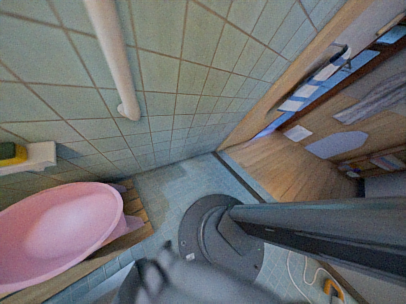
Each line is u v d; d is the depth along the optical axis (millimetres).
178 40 230
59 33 161
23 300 343
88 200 392
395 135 1241
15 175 335
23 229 294
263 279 552
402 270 187
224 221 565
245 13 242
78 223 344
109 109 290
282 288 547
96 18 131
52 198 335
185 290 84
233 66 349
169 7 187
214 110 514
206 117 535
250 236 540
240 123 784
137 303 108
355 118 1328
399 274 193
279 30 313
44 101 219
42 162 235
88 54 191
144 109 338
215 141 913
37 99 212
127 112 263
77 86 221
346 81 1295
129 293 324
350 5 326
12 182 353
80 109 259
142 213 586
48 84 201
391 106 1136
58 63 185
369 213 199
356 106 1305
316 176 1335
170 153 713
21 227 291
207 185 845
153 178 770
